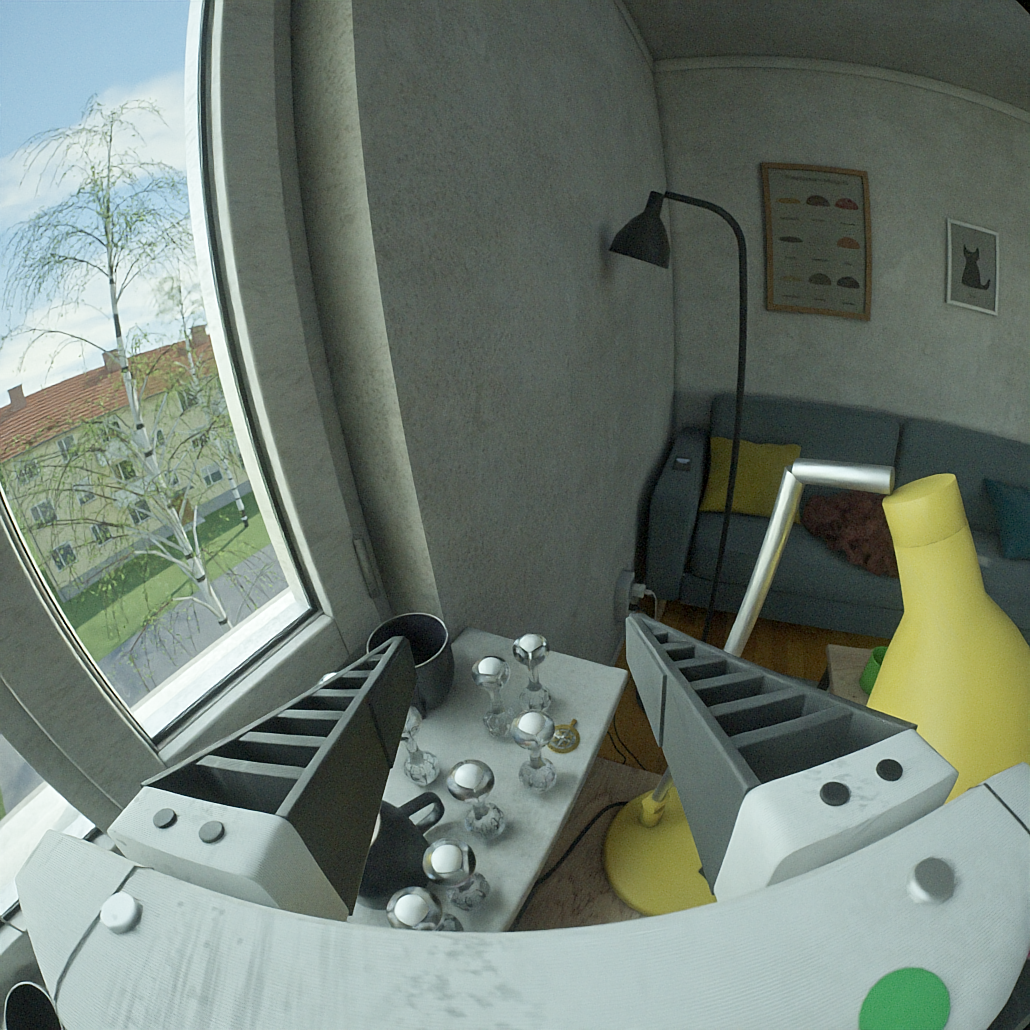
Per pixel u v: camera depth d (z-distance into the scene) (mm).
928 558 114
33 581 191
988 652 93
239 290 293
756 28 824
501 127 450
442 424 463
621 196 957
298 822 52
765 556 196
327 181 315
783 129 1194
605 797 441
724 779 55
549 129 565
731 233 1567
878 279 1318
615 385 1055
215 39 174
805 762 59
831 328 1539
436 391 445
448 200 399
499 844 305
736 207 1495
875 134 979
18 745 165
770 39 871
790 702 66
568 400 781
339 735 73
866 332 1457
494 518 597
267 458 380
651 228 759
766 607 1396
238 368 334
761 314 1679
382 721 93
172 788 56
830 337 1560
